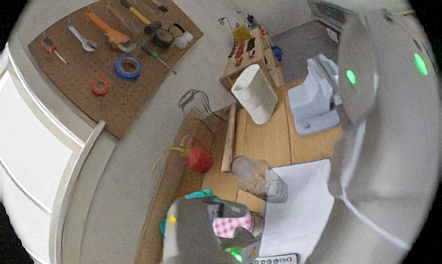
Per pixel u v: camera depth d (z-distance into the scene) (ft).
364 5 1.232
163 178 1.624
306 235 0.625
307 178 0.876
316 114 1.049
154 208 1.396
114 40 1.223
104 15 1.207
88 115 1.076
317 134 1.013
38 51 0.431
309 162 0.935
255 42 3.759
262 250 0.730
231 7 7.752
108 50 1.313
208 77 3.133
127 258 0.914
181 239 0.234
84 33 0.987
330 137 0.914
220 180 1.409
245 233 0.403
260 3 7.785
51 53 0.622
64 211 0.558
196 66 2.877
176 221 0.285
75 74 0.948
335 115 0.929
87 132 1.048
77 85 0.973
